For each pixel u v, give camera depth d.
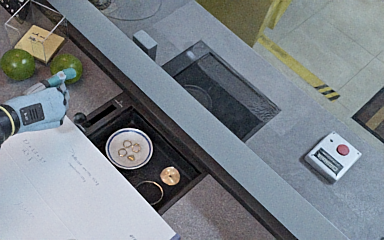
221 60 1.262
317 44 2.758
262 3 2.123
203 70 1.243
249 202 1.026
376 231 1.068
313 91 2.565
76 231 0.953
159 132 1.116
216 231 1.006
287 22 2.815
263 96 1.220
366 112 2.540
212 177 1.071
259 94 1.222
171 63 1.229
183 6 1.344
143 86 1.121
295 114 1.205
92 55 1.170
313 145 1.163
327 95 2.564
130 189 1.017
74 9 1.154
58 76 0.892
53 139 1.052
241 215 1.034
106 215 0.979
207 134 1.028
